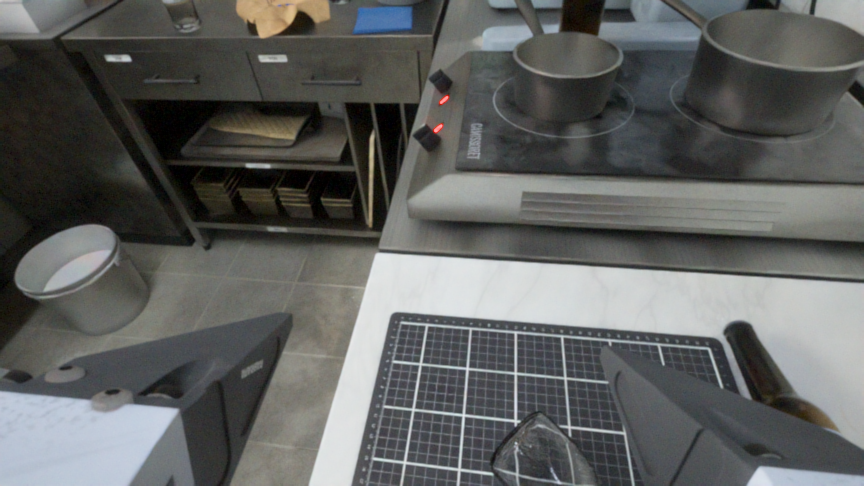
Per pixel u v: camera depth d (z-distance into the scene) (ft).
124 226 6.030
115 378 0.283
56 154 5.236
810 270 1.772
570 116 1.987
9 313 5.694
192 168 6.171
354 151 4.842
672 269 1.842
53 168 5.413
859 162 1.706
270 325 0.416
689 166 1.750
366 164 5.320
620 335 1.611
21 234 6.189
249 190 5.546
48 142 5.117
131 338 5.315
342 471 1.357
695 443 0.311
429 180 1.911
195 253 6.244
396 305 1.775
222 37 3.882
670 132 1.917
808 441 0.298
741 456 0.269
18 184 5.715
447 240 2.007
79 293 4.810
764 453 0.276
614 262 1.866
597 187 1.778
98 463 0.214
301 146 5.243
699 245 1.897
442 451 1.371
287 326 0.448
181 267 6.073
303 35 3.786
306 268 5.923
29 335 5.434
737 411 0.335
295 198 5.513
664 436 0.344
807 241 1.877
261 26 3.839
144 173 5.325
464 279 1.846
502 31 3.101
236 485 4.111
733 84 1.802
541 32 2.221
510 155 1.872
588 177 1.762
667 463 0.336
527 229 2.025
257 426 4.483
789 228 1.791
